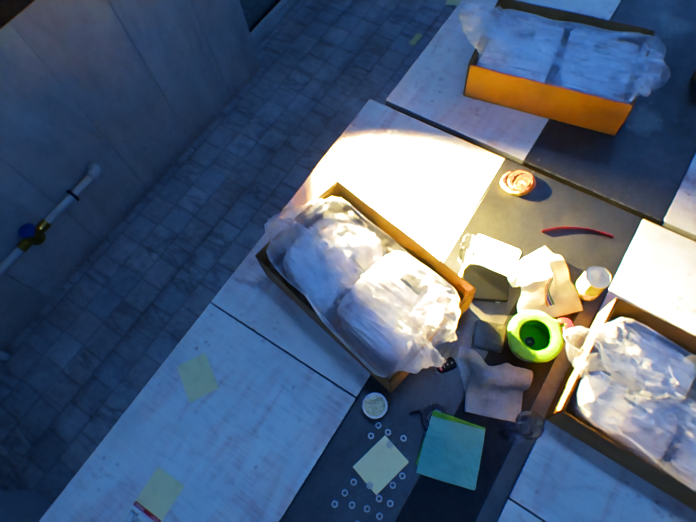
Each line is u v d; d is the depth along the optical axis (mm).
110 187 2704
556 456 1420
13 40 1941
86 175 2483
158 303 2661
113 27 2273
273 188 2906
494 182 1813
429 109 1979
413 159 1886
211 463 1492
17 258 2348
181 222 2863
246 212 2853
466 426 1469
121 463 1514
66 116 2284
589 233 1698
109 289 2722
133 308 2662
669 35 2031
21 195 2282
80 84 2268
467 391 1502
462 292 1565
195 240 2805
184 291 2678
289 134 3062
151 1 2375
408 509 1395
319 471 1457
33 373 2557
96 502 1474
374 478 1436
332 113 3102
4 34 1904
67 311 2688
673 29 2042
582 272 1642
